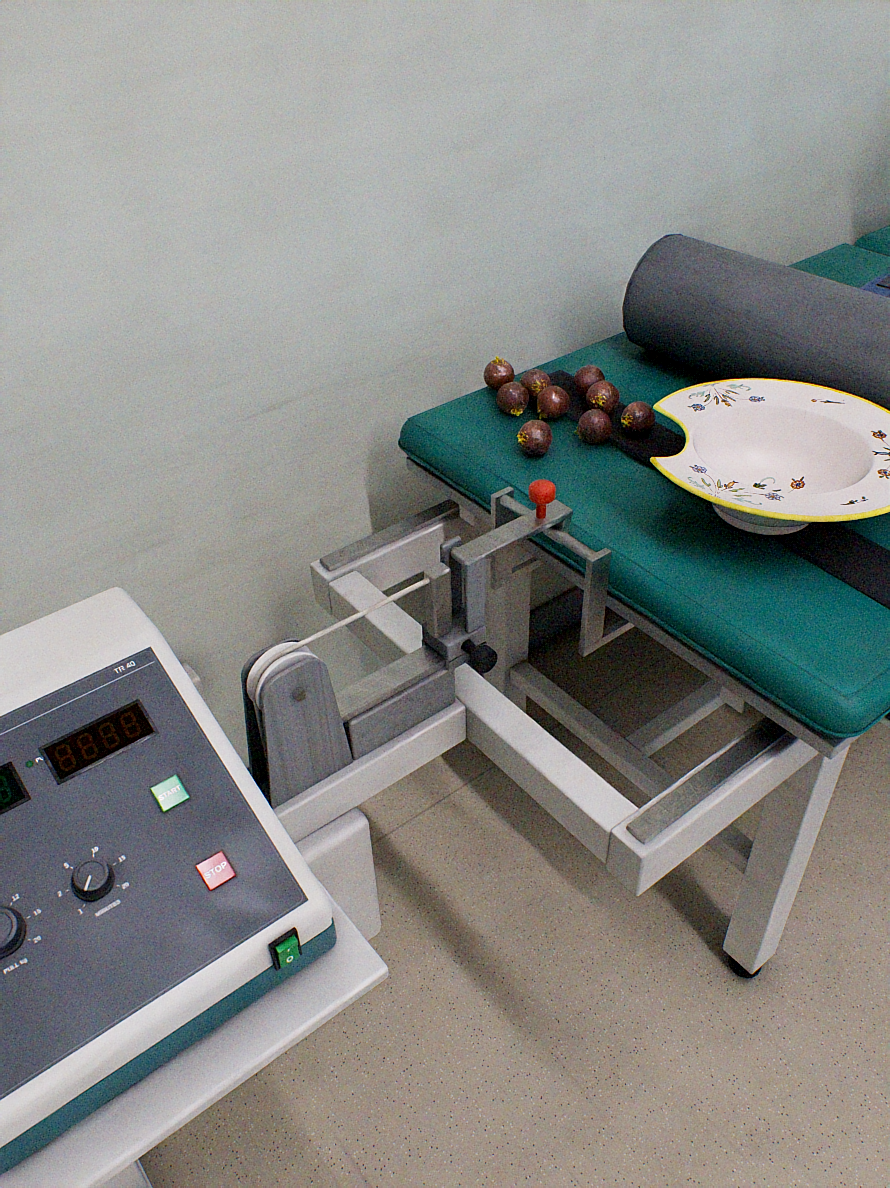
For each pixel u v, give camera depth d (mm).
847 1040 1226
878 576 926
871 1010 1255
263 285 1091
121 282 988
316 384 1205
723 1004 1267
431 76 1092
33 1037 625
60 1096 622
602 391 1153
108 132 910
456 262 1247
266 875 710
